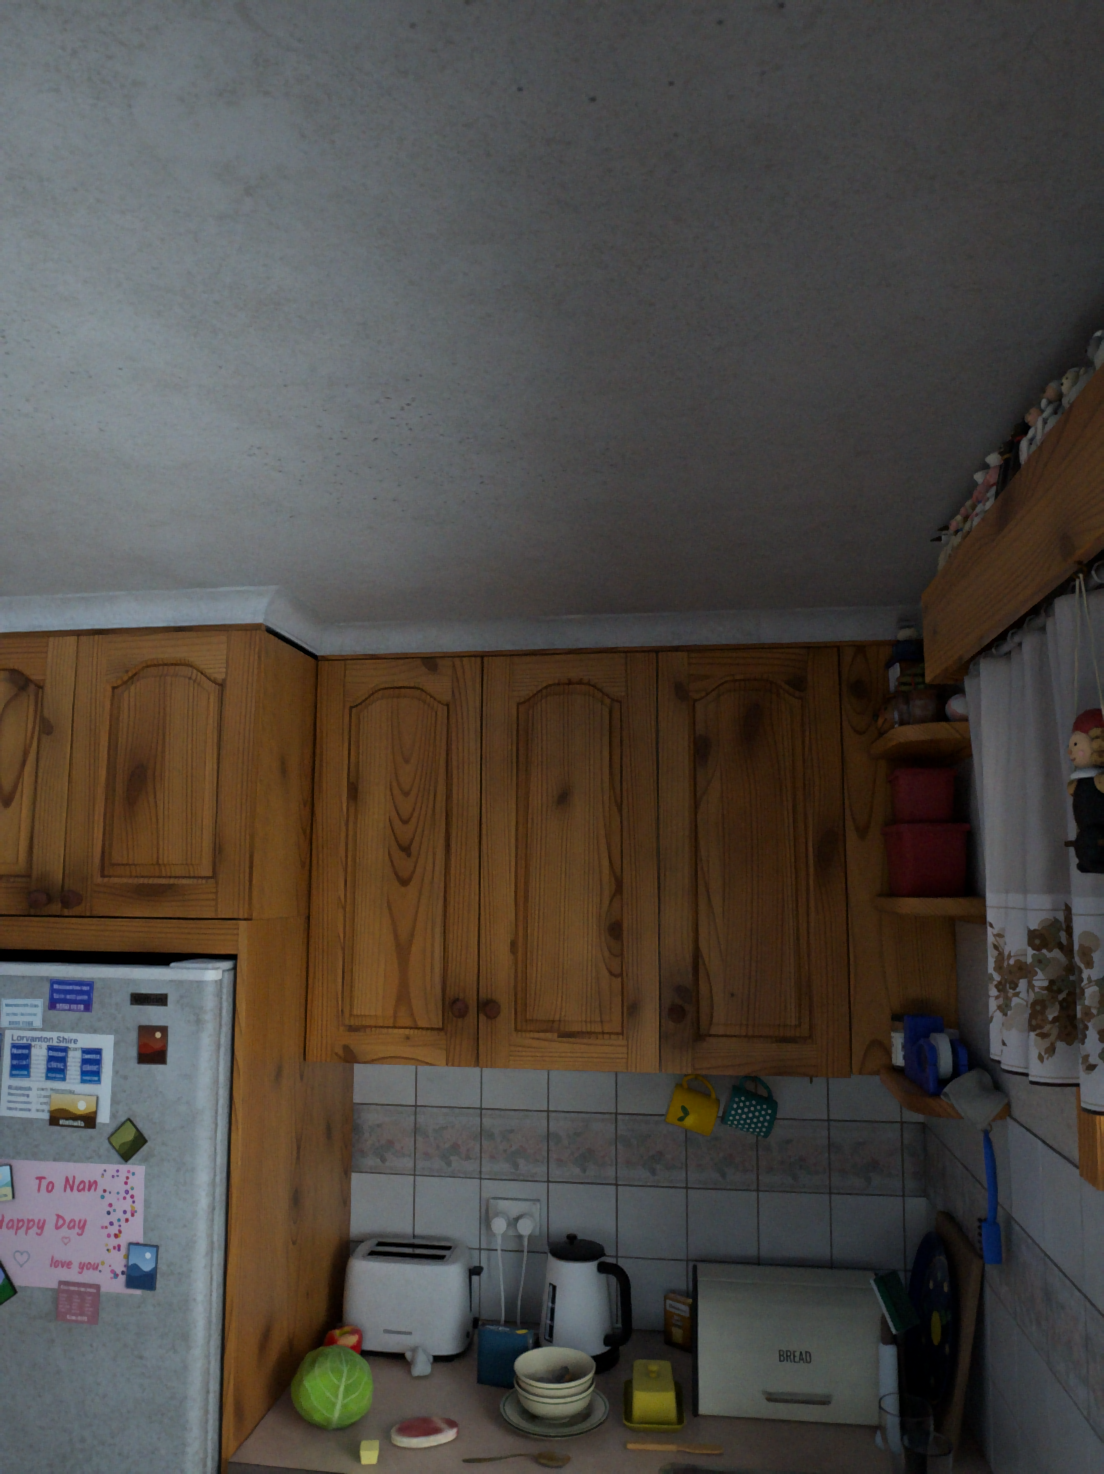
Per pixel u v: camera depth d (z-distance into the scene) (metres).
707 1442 1.774
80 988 1.782
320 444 1.250
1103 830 0.844
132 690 1.929
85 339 1.001
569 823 2.066
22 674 1.980
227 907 1.846
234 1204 1.775
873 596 1.913
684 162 0.750
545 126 0.714
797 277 0.895
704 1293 2.004
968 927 1.842
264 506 1.461
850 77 0.666
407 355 1.035
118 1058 1.757
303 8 0.613
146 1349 1.685
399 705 2.149
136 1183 1.723
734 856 2.011
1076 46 0.635
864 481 1.358
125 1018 1.764
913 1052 1.757
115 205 0.798
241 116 0.703
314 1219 2.125
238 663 1.905
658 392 1.113
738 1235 2.221
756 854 2.006
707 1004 1.990
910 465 1.304
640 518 1.506
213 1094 1.751
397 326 0.980
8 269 0.882
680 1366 2.059
